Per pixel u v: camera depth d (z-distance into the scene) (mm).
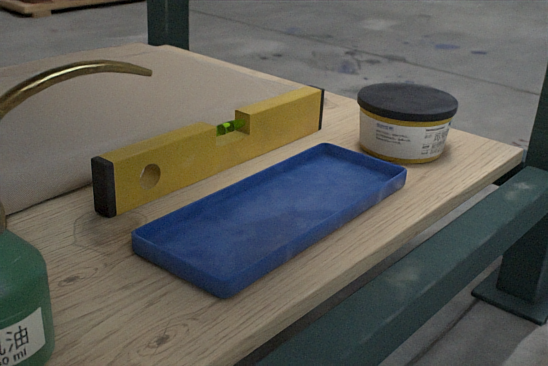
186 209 548
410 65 1796
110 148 655
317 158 685
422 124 669
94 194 560
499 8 2629
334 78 1650
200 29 2049
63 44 1809
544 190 697
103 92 839
